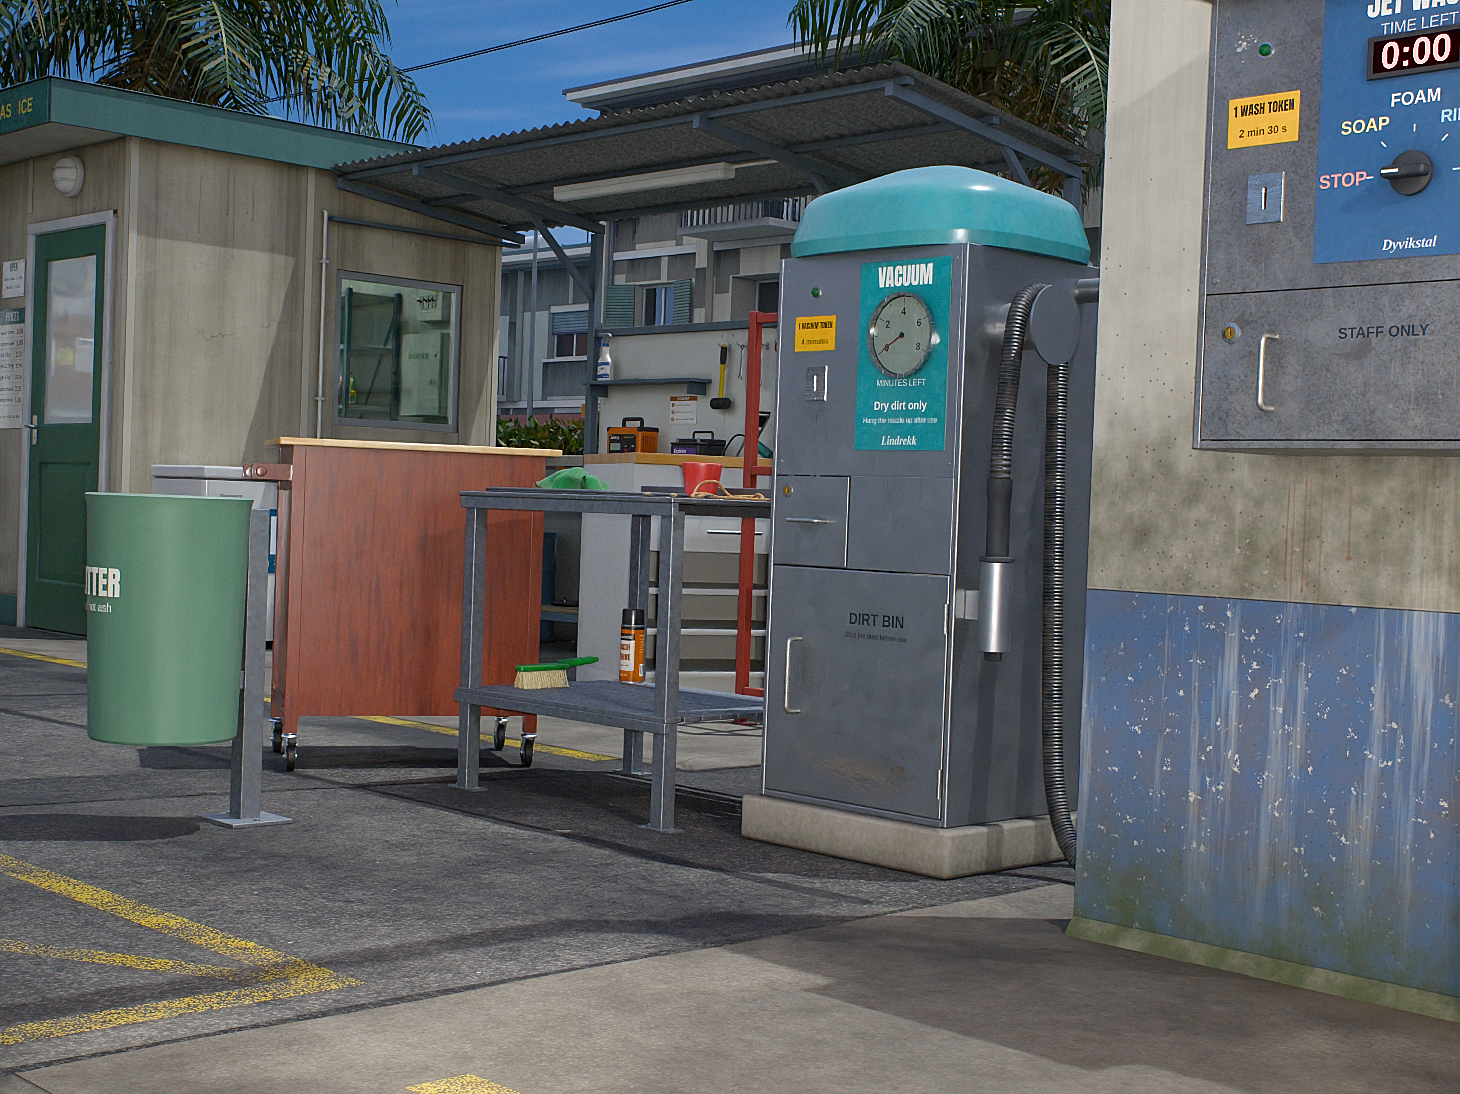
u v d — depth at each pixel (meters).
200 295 9.466
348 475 5.192
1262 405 2.916
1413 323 2.782
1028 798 4.173
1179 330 3.338
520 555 5.348
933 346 4.011
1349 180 2.853
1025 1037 2.767
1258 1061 2.688
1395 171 2.764
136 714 4.044
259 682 4.332
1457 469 2.982
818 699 4.238
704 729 6.474
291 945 3.172
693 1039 2.692
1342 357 2.860
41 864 3.771
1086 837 3.465
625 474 7.071
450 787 4.974
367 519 5.212
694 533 7.068
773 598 4.340
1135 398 3.401
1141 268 3.395
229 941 3.163
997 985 3.069
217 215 9.511
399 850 4.060
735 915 3.515
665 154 8.814
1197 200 3.315
